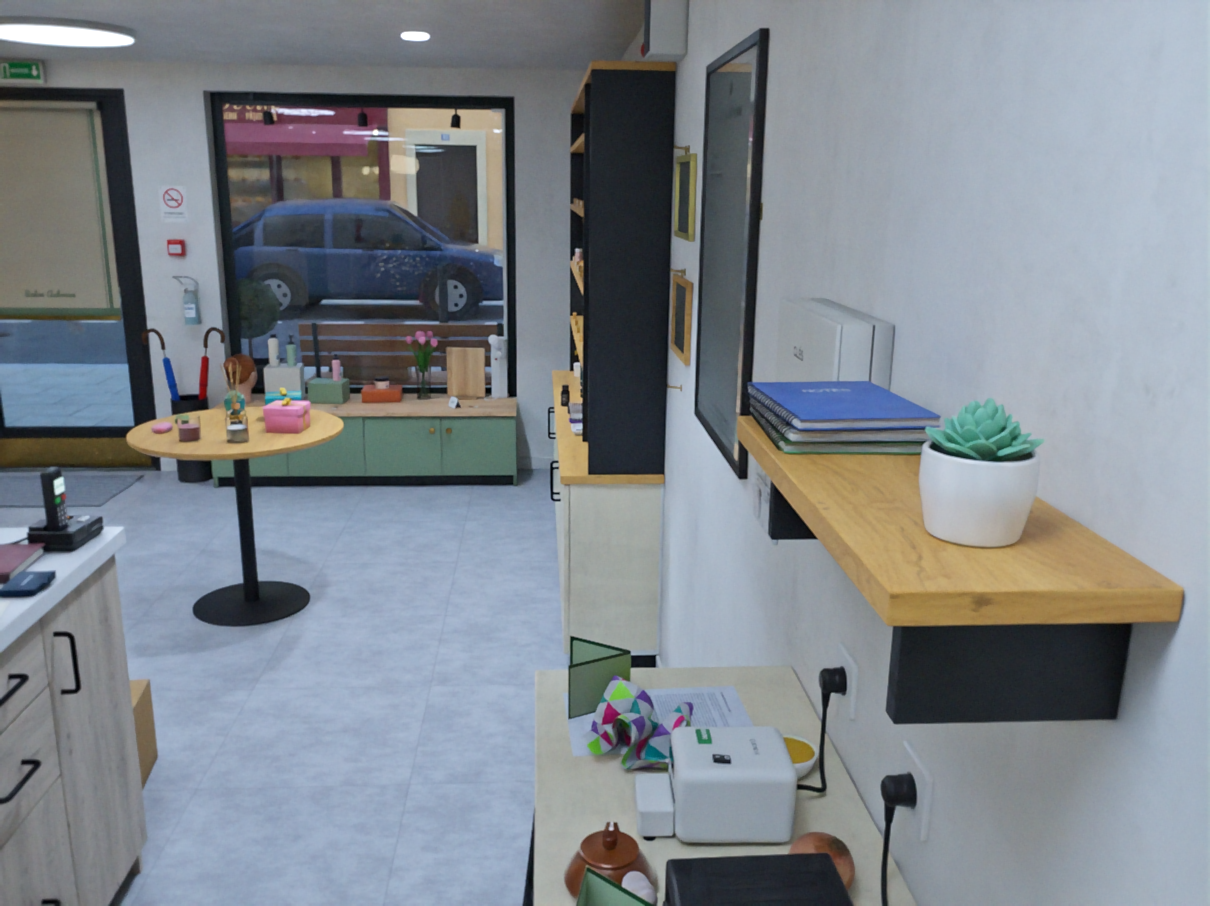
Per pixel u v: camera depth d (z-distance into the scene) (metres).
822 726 1.422
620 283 3.270
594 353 3.322
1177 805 0.683
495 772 3.013
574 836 1.259
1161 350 0.699
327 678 3.572
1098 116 0.776
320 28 4.270
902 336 1.195
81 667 2.181
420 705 3.395
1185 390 0.673
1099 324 0.776
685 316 2.829
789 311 1.442
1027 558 0.720
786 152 1.747
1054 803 0.847
